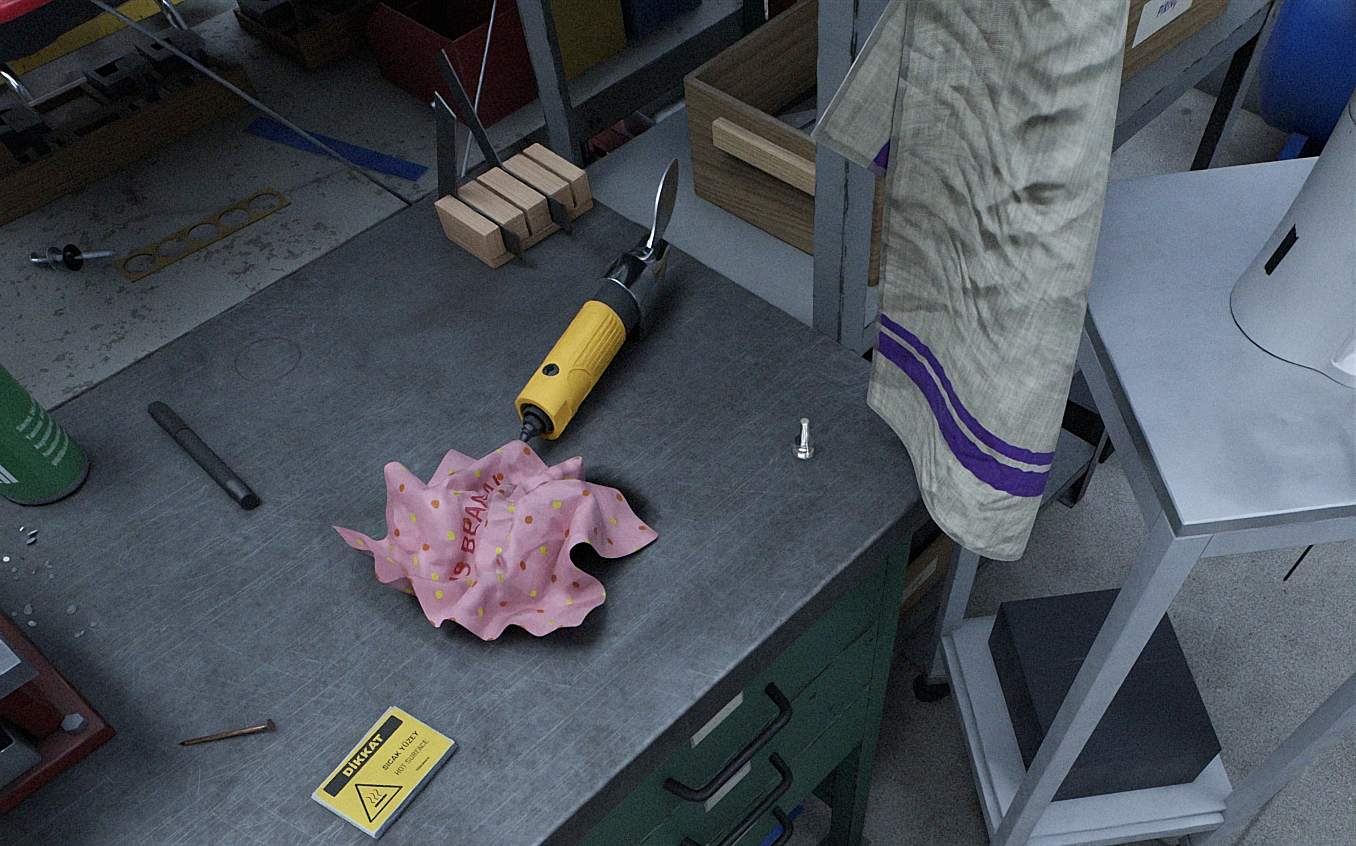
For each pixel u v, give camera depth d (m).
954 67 0.437
